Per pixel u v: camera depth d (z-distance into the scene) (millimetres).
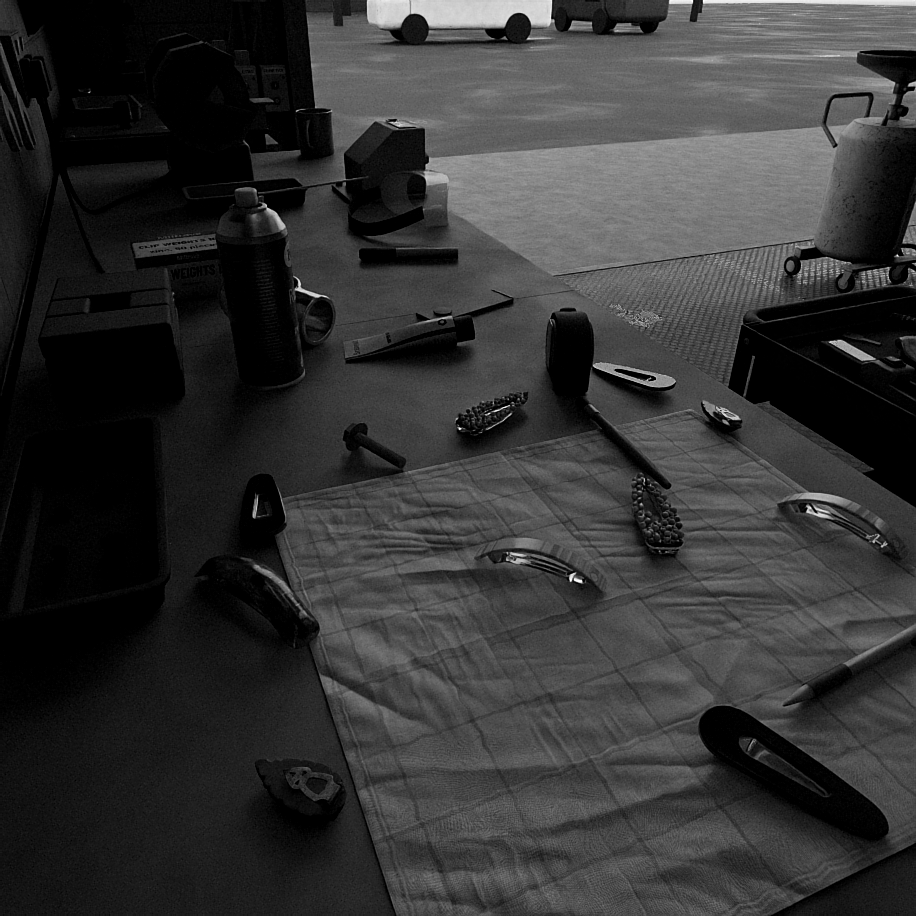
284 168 1599
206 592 483
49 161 1550
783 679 420
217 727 395
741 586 485
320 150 1692
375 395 714
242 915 315
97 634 452
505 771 372
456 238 1157
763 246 4148
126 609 450
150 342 676
